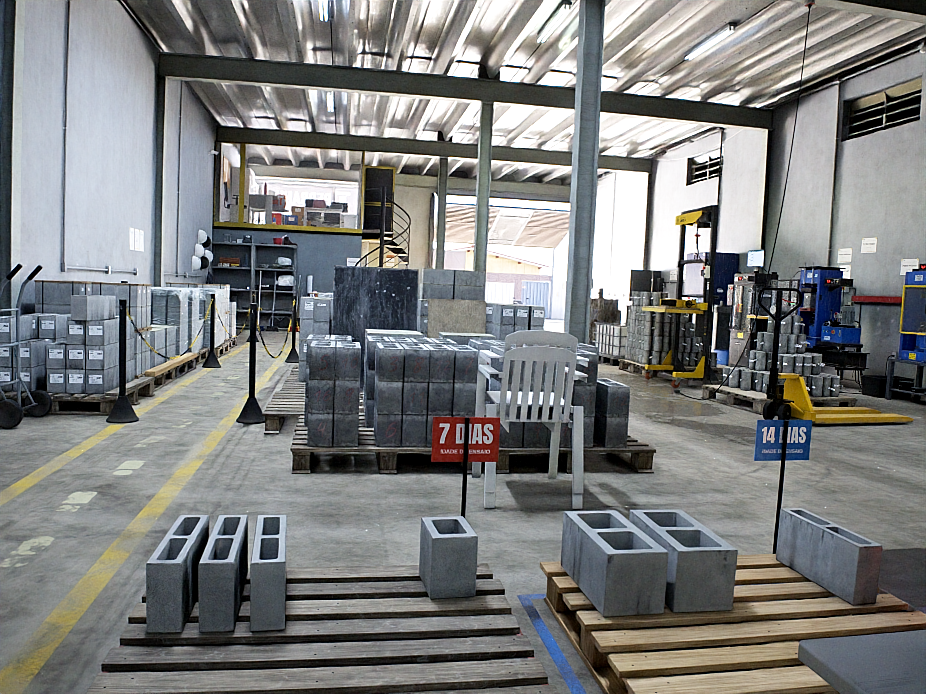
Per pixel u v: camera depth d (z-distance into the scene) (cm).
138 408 562.5
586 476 412.9
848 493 394.5
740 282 1127.5
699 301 1318.4
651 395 769.3
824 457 487.6
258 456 426.3
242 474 384.6
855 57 929.1
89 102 770.0
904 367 910.6
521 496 366.9
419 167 2089.0
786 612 205.5
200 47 1017.9
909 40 904.2
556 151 1667.7
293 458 391.7
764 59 995.7
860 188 999.8
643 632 190.8
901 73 922.1
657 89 1176.9
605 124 1419.3
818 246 1091.0
